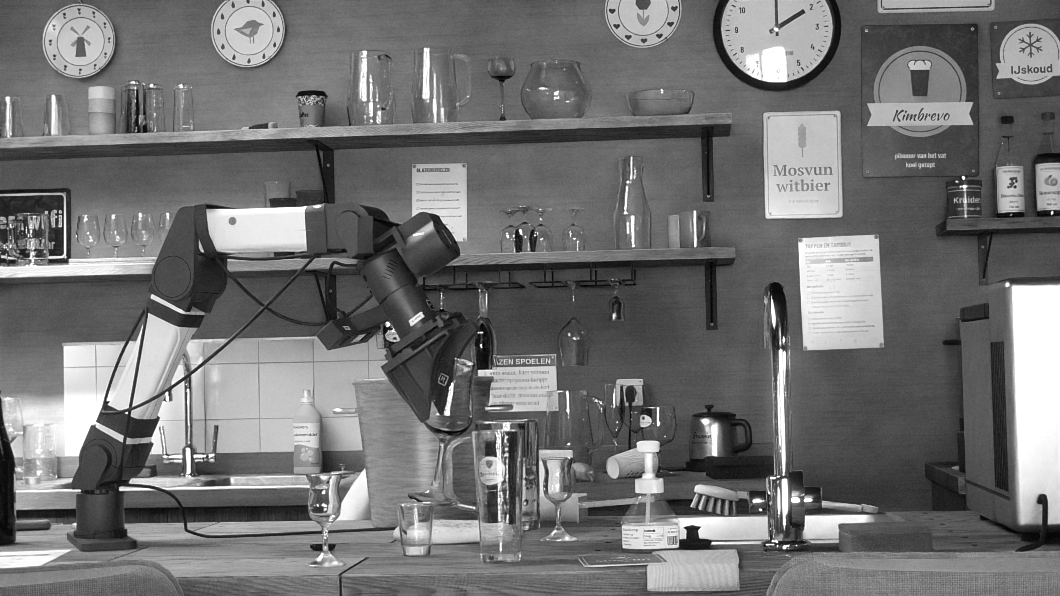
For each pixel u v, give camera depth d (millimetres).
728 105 4758
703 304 4745
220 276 2368
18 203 4910
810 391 4713
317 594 1972
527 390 4773
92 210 4898
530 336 4782
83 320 4889
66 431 4873
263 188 4859
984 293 4683
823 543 2182
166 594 1389
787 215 4728
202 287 2328
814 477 4704
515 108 4807
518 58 4811
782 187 4732
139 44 4903
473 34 4824
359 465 4793
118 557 2220
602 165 4781
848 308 4710
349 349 4813
